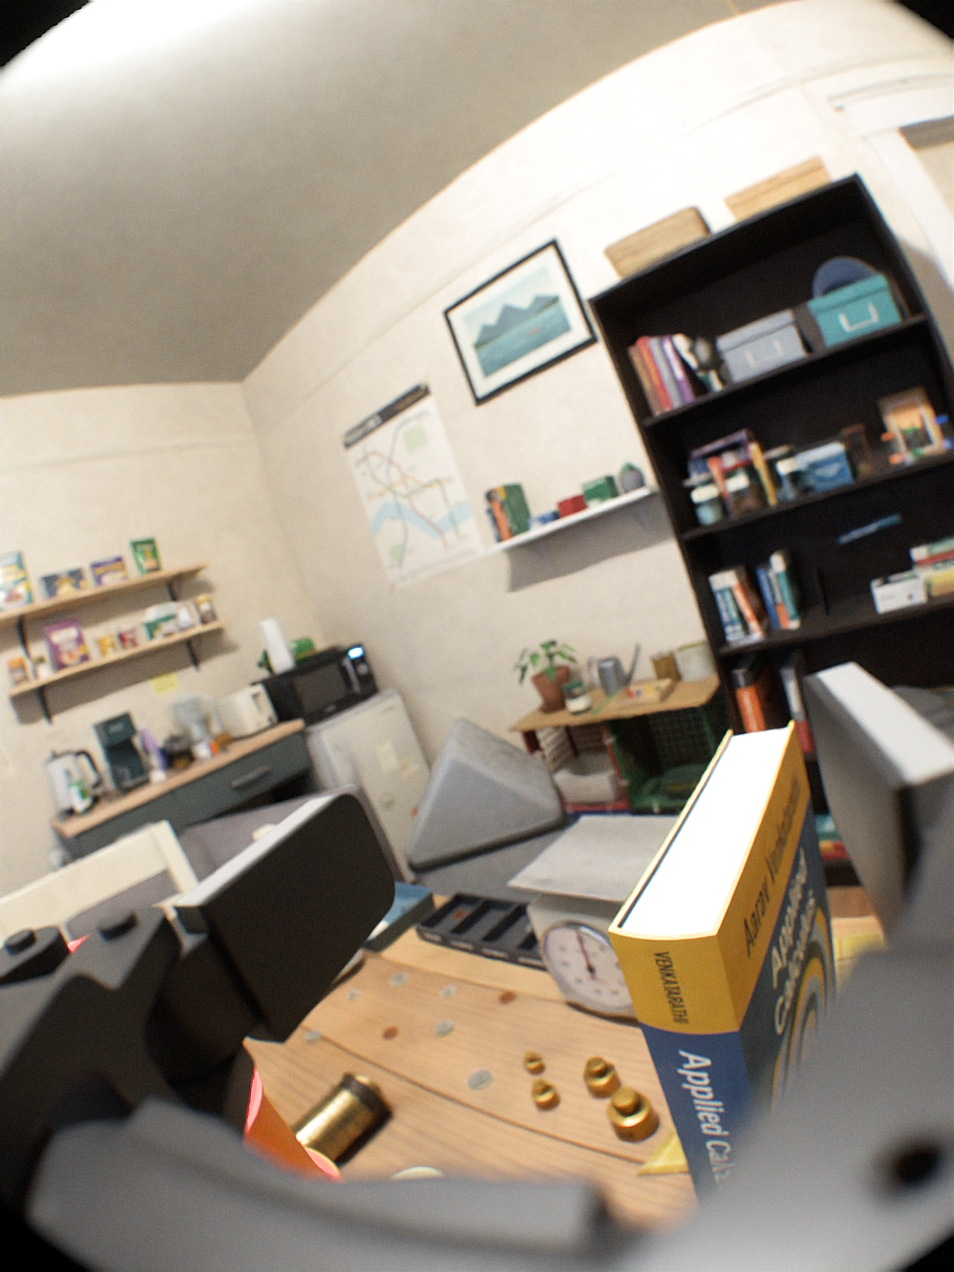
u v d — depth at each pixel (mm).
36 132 826
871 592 1496
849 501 1467
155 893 1444
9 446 1980
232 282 2047
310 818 84
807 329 1389
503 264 1906
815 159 1011
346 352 2429
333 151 1519
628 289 1422
